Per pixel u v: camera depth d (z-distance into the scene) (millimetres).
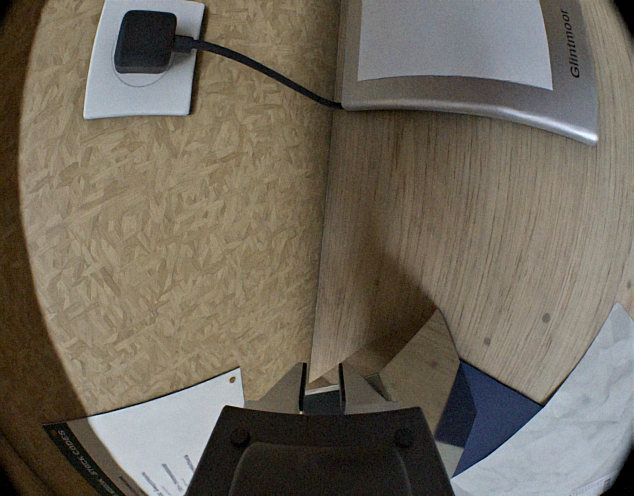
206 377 212
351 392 93
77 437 101
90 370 121
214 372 219
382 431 56
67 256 102
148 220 147
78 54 71
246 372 250
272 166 213
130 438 150
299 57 199
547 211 103
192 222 173
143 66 95
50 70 58
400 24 143
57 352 96
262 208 218
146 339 160
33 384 71
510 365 127
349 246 250
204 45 118
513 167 120
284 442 54
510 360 128
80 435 105
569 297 90
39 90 56
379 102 176
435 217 175
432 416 115
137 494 152
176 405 188
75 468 90
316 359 317
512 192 123
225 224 195
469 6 97
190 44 110
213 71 151
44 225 84
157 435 174
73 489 78
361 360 170
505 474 108
